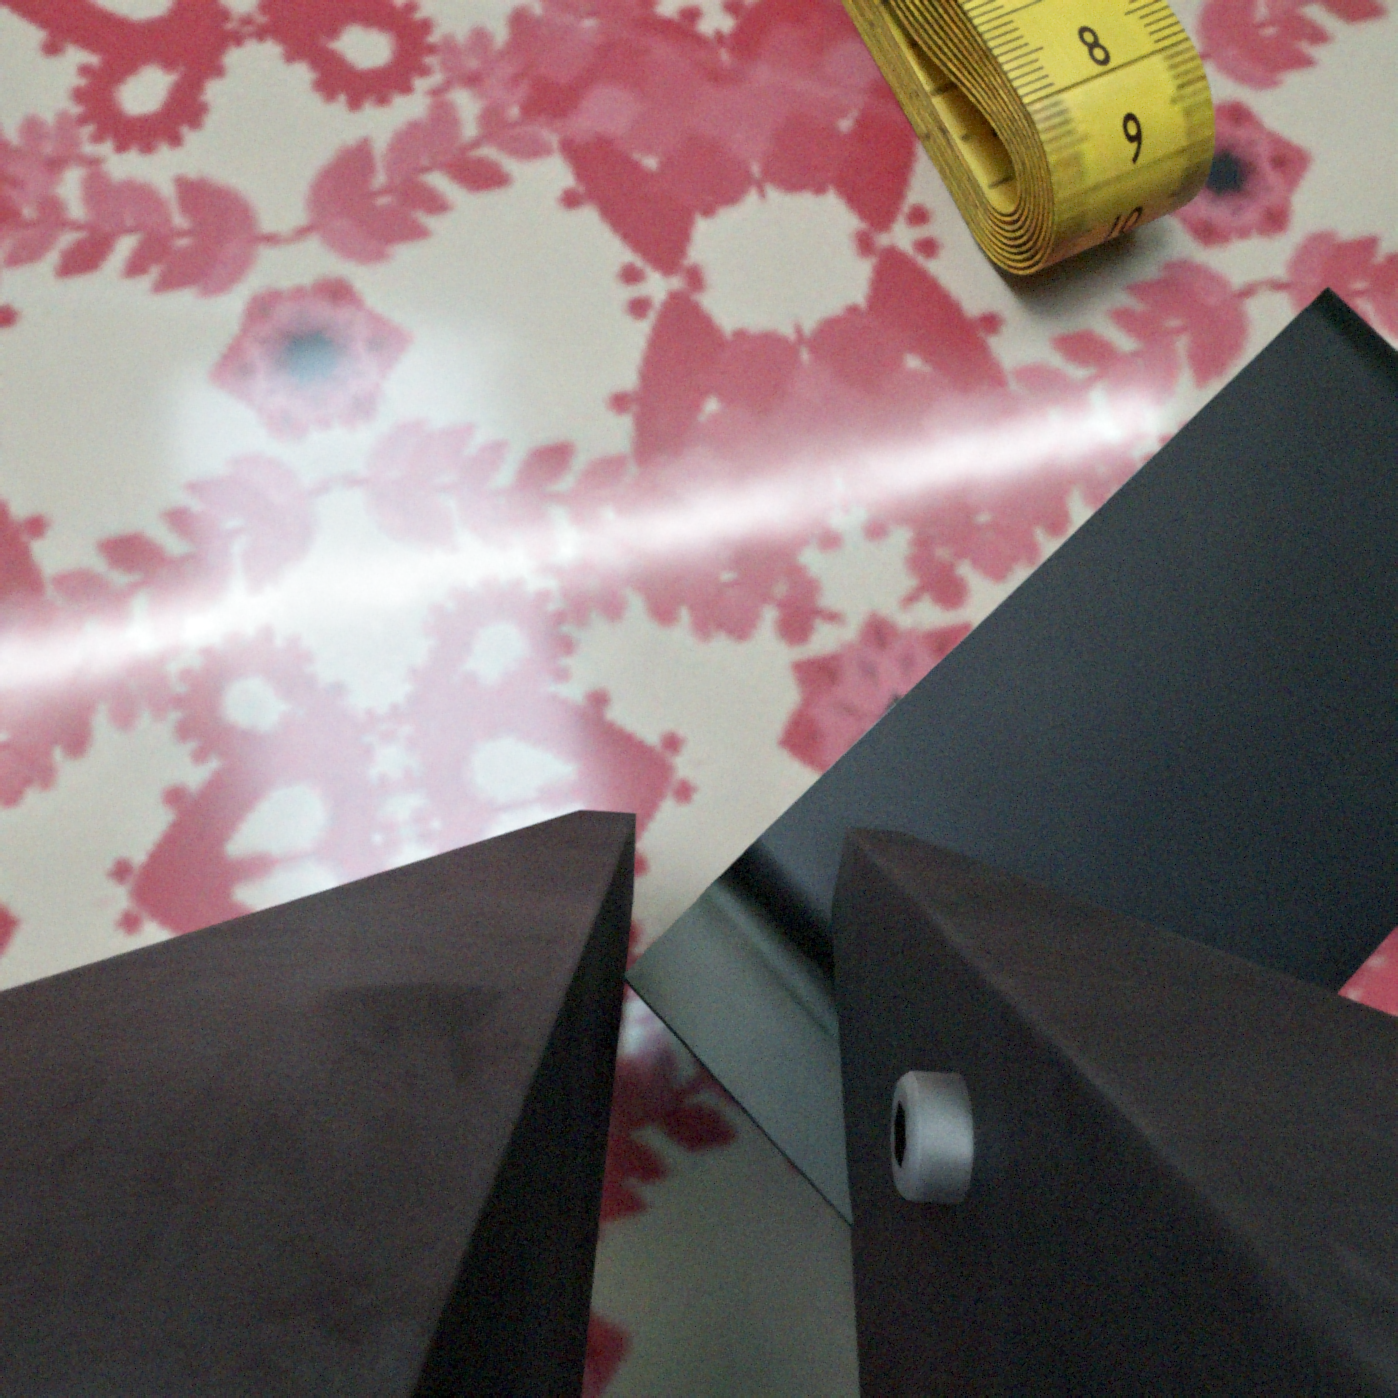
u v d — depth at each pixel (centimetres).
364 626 13.4
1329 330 13.4
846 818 12.4
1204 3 15.0
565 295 14.1
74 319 13.8
